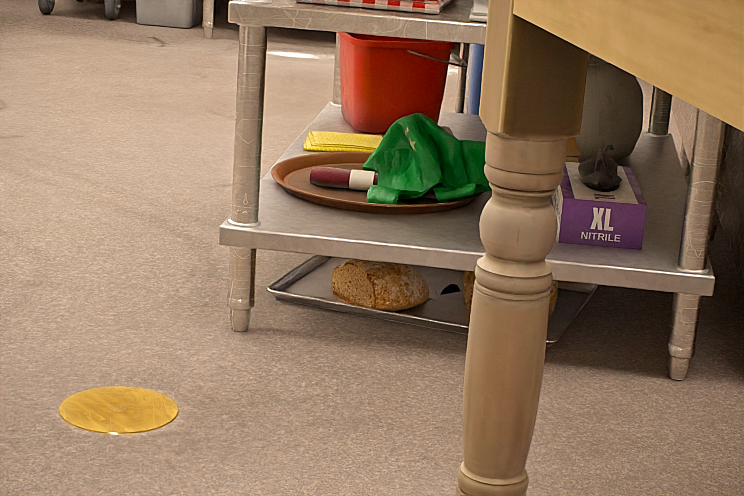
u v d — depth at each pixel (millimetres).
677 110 3302
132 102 3856
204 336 2233
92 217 2805
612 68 2716
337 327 2312
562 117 1337
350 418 1974
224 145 3455
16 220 2751
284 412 1978
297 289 2475
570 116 1338
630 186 2314
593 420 2023
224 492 1738
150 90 4025
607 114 2700
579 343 2317
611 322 2425
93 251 2601
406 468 1836
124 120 3641
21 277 2438
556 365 2217
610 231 2224
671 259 2191
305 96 4092
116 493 1716
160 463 1801
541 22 1221
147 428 1892
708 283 2123
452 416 2004
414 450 1889
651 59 994
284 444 1880
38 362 2086
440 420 1988
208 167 3241
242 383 2065
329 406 2008
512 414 1416
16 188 2967
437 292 2511
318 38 5107
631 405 2085
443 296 2493
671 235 2320
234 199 2200
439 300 2471
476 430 1431
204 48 4747
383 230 2234
